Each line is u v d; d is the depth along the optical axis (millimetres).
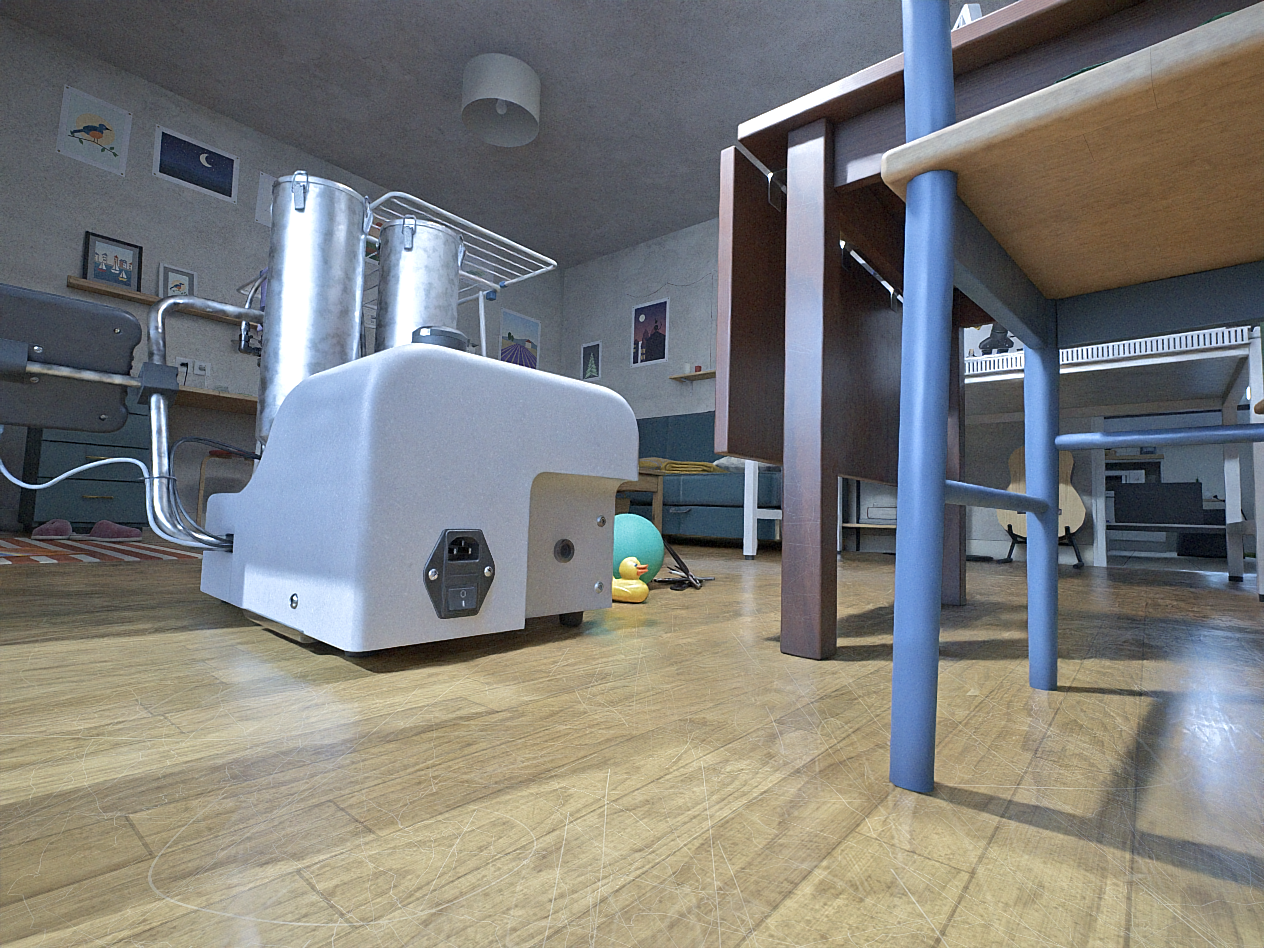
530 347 5511
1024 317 605
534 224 4973
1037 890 294
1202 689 688
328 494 678
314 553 693
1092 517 3102
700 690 616
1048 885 299
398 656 715
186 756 415
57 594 1082
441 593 682
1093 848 335
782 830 343
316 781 384
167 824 327
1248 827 365
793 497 802
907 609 415
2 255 2971
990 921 270
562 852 313
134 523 2891
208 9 2911
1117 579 2244
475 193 4518
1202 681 725
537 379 797
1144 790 413
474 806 359
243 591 852
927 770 399
